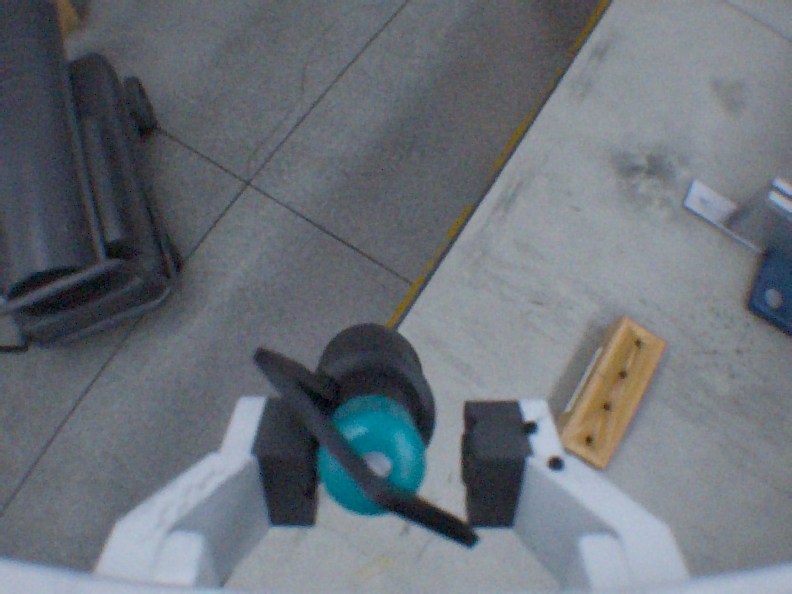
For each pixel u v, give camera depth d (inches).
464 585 18.80
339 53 70.24
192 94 68.10
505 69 69.68
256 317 58.70
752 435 20.50
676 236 23.33
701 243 23.24
